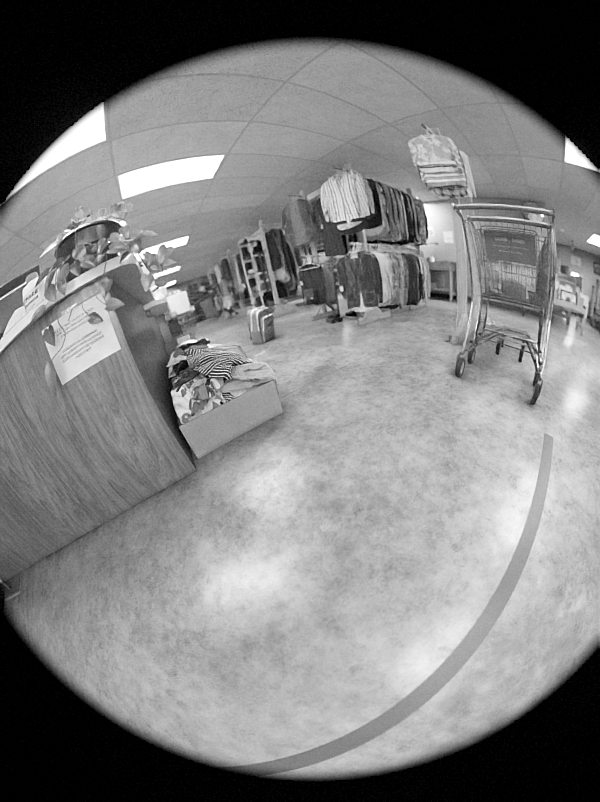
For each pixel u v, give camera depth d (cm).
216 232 374.6
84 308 39.6
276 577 47.8
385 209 182.6
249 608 40.1
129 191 96.8
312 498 69.2
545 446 57.7
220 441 99.5
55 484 43.6
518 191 120.8
